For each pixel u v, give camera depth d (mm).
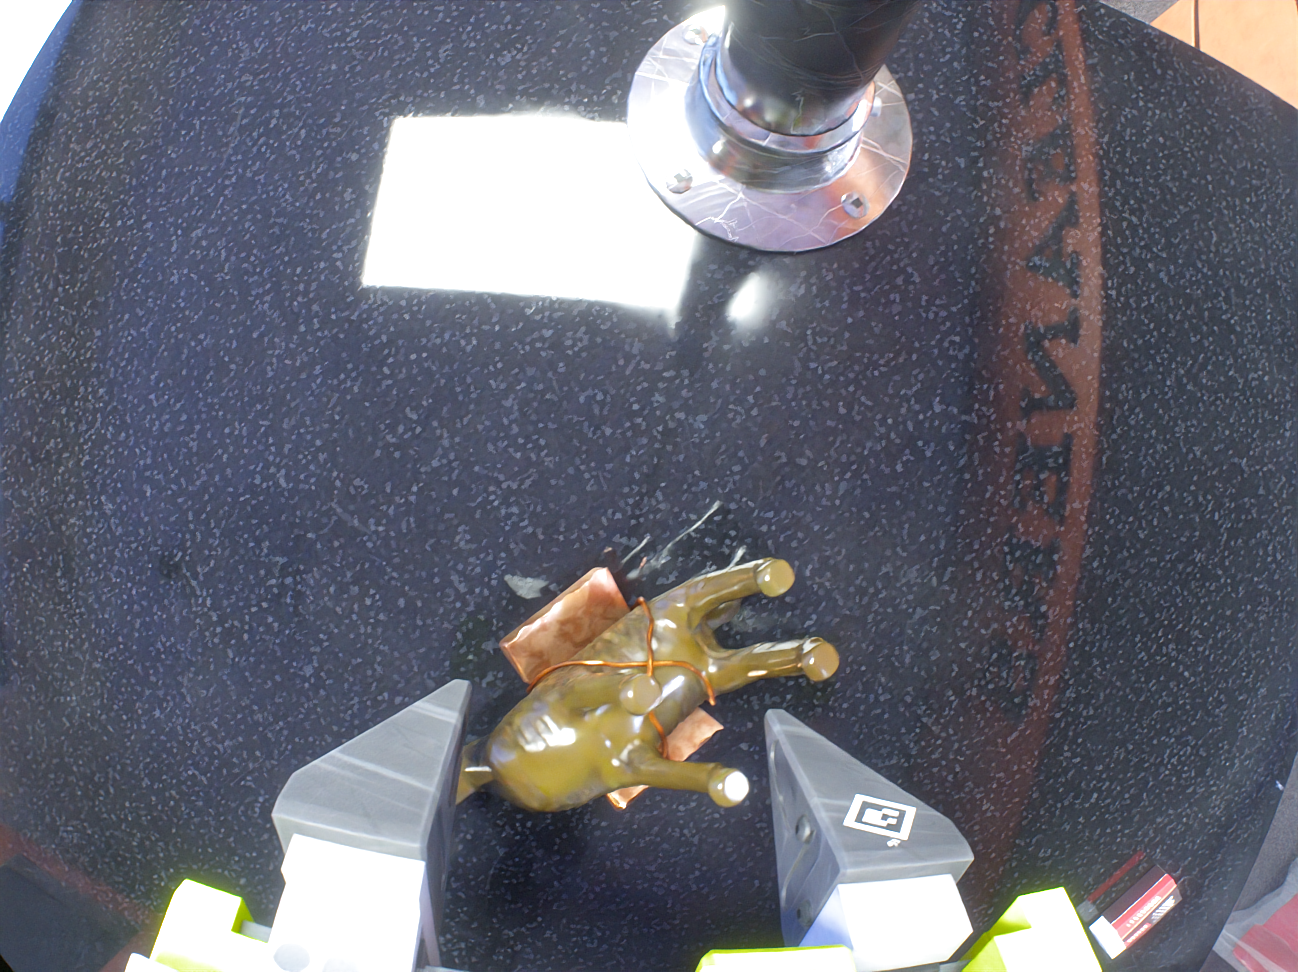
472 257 200
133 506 202
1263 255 200
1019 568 204
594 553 203
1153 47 197
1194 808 209
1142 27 197
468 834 207
